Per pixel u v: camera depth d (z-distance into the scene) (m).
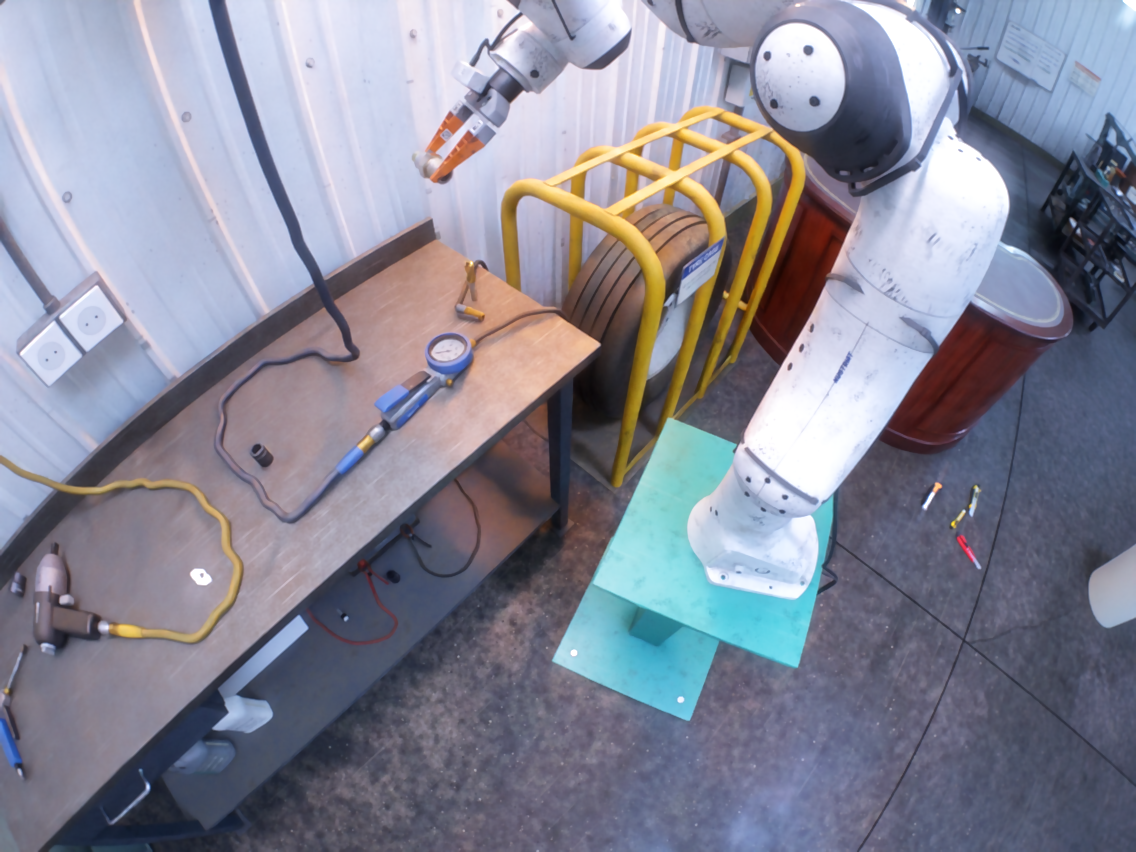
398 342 0.885
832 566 1.542
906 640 1.378
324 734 1.185
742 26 0.298
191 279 0.713
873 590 1.487
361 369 0.846
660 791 1.147
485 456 1.507
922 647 1.359
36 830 0.273
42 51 0.268
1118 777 0.864
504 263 1.406
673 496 0.789
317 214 0.858
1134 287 1.955
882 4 0.209
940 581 1.493
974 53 4.922
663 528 0.757
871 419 0.373
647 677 1.330
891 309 0.302
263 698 1.046
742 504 0.588
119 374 0.676
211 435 0.753
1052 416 1.972
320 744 1.165
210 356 0.782
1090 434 1.913
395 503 0.700
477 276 0.997
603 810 1.116
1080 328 2.477
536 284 1.603
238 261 0.763
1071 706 1.133
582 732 1.246
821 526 0.761
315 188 0.819
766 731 1.239
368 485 0.715
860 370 0.350
